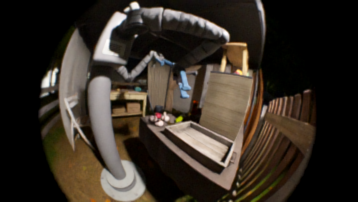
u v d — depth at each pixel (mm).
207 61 1916
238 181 457
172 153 339
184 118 810
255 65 1026
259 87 1047
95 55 135
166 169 377
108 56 187
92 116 262
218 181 196
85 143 678
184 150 352
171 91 3125
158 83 2841
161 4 496
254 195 130
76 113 754
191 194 262
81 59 530
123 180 462
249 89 313
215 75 451
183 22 163
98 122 289
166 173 381
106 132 339
